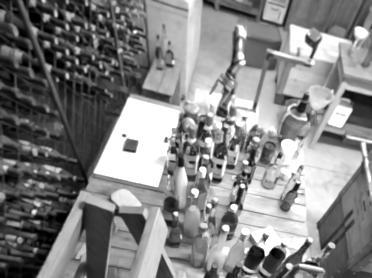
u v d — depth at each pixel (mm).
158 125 1726
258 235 1414
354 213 2107
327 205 2931
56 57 1441
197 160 1466
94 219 575
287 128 1763
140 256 515
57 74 1435
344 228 2221
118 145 1585
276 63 4120
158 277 778
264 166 1737
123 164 1526
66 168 2141
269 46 3763
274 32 3832
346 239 2158
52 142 1916
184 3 2573
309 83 3394
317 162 3237
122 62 2289
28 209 1428
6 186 1293
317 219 2810
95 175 1463
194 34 3146
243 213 1526
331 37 3475
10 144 1165
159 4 2604
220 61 3869
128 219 562
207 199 1464
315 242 2662
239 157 1735
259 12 4460
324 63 3209
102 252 690
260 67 3961
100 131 2614
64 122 1559
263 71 1961
